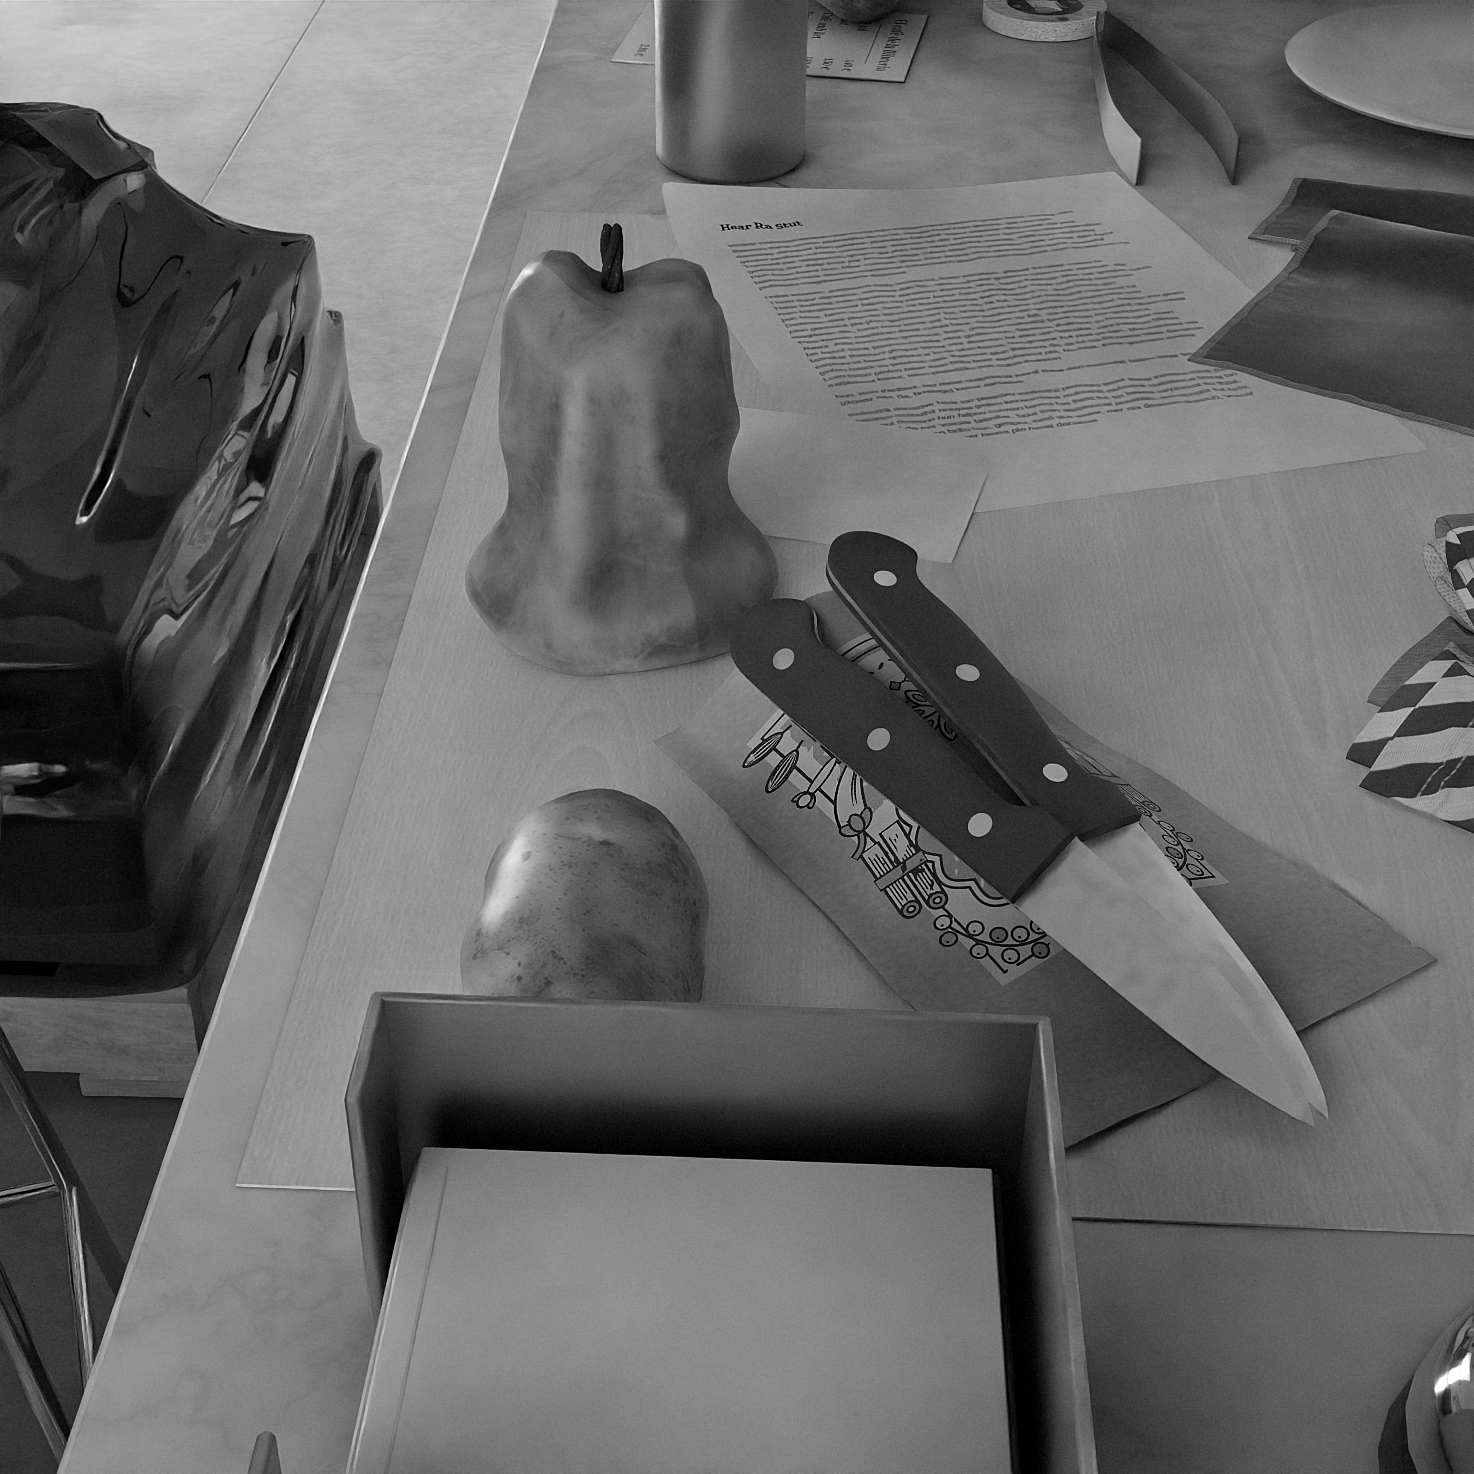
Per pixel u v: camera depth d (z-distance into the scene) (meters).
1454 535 0.726
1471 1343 0.448
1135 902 0.565
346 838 0.632
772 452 0.817
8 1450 1.569
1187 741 0.675
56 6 4.106
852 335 0.897
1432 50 1.167
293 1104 0.548
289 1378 0.483
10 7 4.099
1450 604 0.727
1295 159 1.060
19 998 1.796
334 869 0.621
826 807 0.627
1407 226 0.960
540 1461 0.402
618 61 1.158
